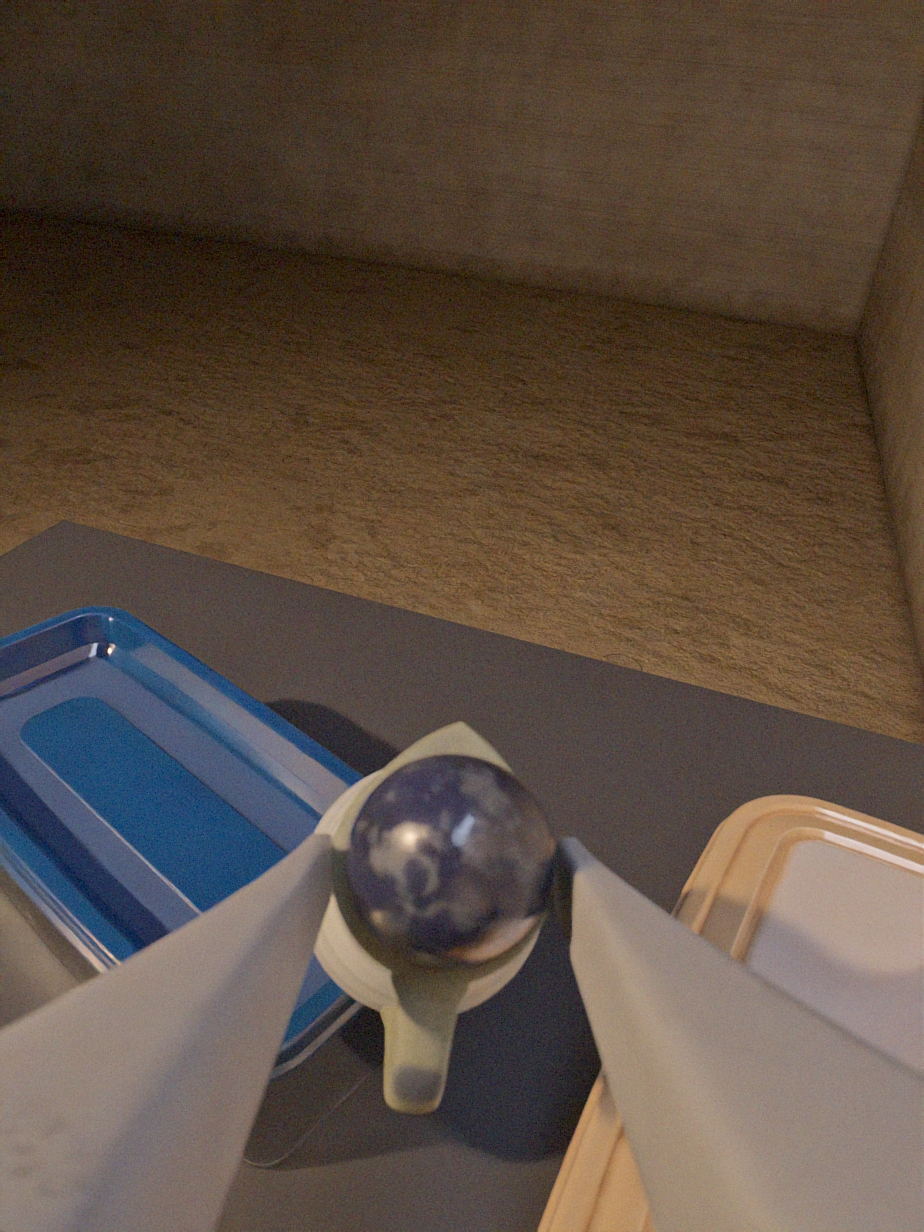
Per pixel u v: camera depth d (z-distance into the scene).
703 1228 0.063
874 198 4.093
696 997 0.086
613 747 0.485
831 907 0.246
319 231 5.074
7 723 0.377
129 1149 0.060
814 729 0.511
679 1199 0.070
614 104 4.259
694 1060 0.074
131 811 0.338
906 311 3.145
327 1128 0.303
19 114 5.328
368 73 4.559
